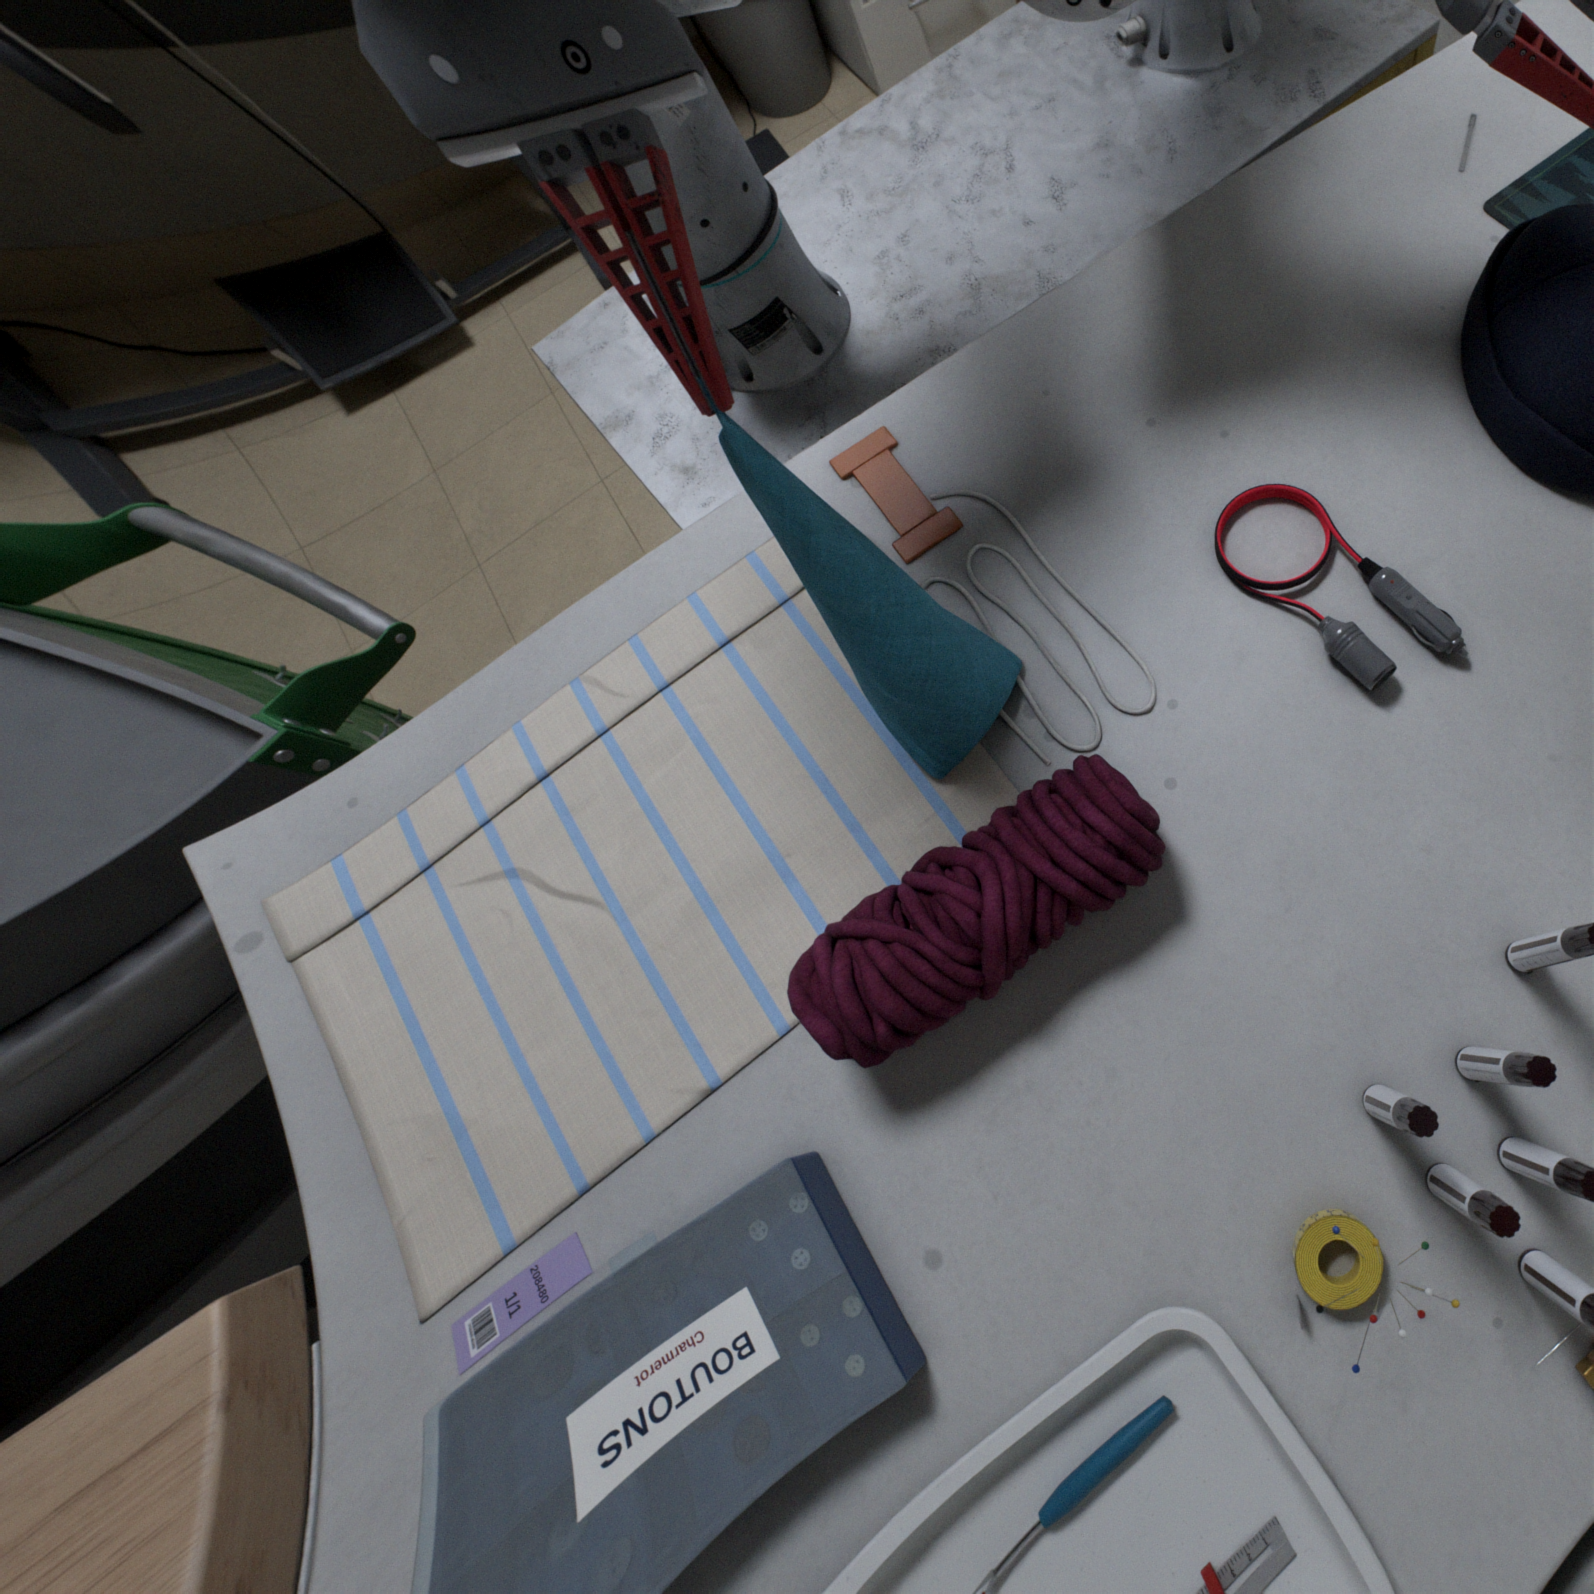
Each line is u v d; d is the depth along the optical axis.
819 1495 0.452
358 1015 0.556
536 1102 0.529
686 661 0.618
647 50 0.308
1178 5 0.925
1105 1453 0.435
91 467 1.841
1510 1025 0.501
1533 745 0.552
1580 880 0.524
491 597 1.736
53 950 0.754
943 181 0.954
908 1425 0.459
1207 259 0.702
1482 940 0.517
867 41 1.954
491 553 1.772
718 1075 0.526
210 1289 1.007
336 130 1.973
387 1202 0.518
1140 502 0.635
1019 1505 0.441
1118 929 0.536
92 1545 0.491
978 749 0.581
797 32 1.972
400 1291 0.503
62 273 2.000
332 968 0.568
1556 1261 0.436
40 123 1.893
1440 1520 0.428
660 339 0.353
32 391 1.908
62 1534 0.494
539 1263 0.500
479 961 0.561
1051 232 0.916
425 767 0.613
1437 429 0.633
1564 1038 0.496
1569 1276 0.407
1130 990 0.524
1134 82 0.982
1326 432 0.640
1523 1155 0.439
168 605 1.786
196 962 0.819
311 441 1.911
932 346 0.880
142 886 0.762
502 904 0.573
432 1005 0.554
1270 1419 0.426
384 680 1.695
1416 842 0.539
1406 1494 0.432
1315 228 0.703
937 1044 0.524
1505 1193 0.473
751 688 0.609
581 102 0.314
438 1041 0.546
